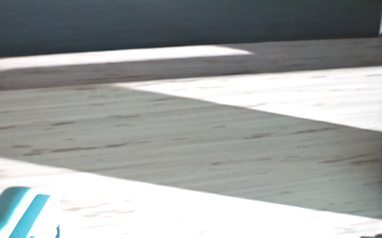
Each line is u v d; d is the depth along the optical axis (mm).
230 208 236
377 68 277
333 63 315
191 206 234
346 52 320
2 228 110
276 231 235
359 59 319
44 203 123
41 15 334
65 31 348
